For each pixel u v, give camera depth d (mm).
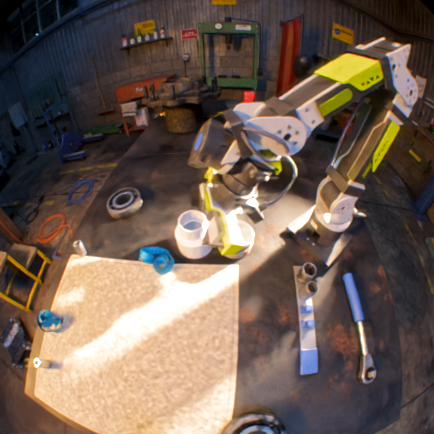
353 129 232
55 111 2779
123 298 360
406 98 115
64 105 2710
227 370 270
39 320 297
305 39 1641
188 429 201
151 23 1668
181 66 2350
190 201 529
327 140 2629
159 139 807
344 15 979
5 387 579
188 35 1884
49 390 212
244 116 237
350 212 318
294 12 1285
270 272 385
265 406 223
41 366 224
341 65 138
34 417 514
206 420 212
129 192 532
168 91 661
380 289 321
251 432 193
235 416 217
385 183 1918
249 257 411
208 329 319
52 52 1682
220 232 290
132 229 479
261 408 221
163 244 445
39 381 219
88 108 2899
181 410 225
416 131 1415
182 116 765
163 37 1828
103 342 300
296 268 380
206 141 211
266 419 190
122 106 2391
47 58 1745
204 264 407
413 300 921
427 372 461
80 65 2109
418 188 1652
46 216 1816
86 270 402
